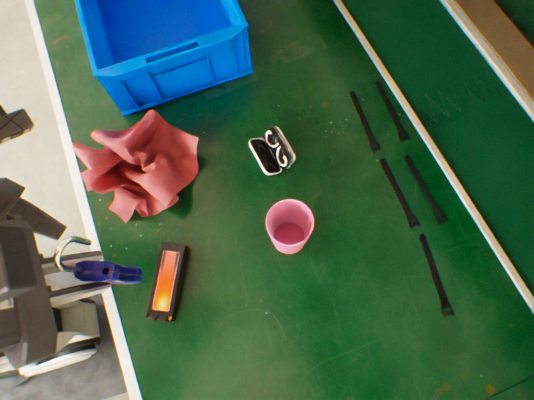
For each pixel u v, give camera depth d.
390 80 0.808
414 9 0.876
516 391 0.610
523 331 0.638
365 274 0.683
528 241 0.687
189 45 0.706
